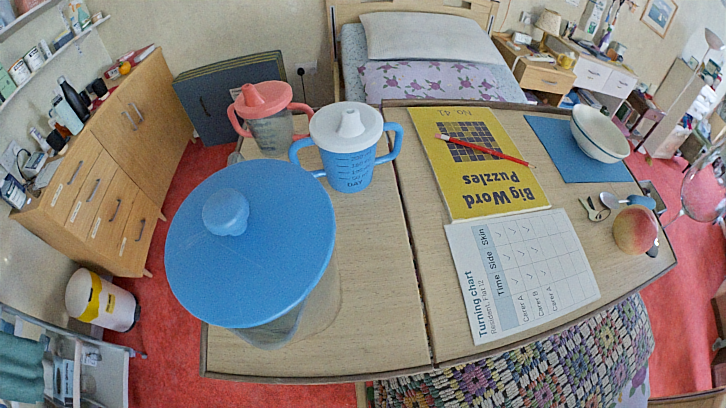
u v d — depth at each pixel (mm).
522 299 251
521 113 450
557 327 226
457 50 997
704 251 1124
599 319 391
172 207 1454
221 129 1646
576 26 1135
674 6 673
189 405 819
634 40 1159
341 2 1113
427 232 303
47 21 412
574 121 368
